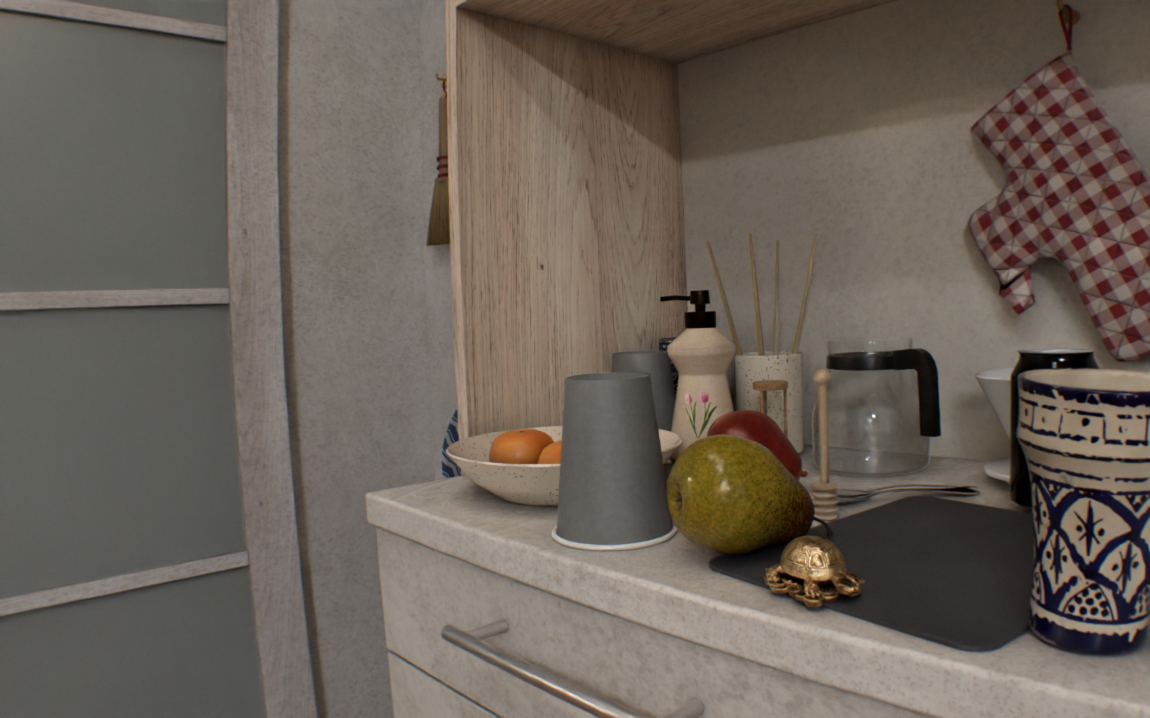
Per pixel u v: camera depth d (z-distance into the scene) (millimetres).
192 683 1148
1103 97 646
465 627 620
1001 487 631
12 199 988
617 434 533
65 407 1037
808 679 390
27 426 1001
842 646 366
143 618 1102
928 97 766
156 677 1110
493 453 707
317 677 1323
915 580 426
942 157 760
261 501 1228
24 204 999
